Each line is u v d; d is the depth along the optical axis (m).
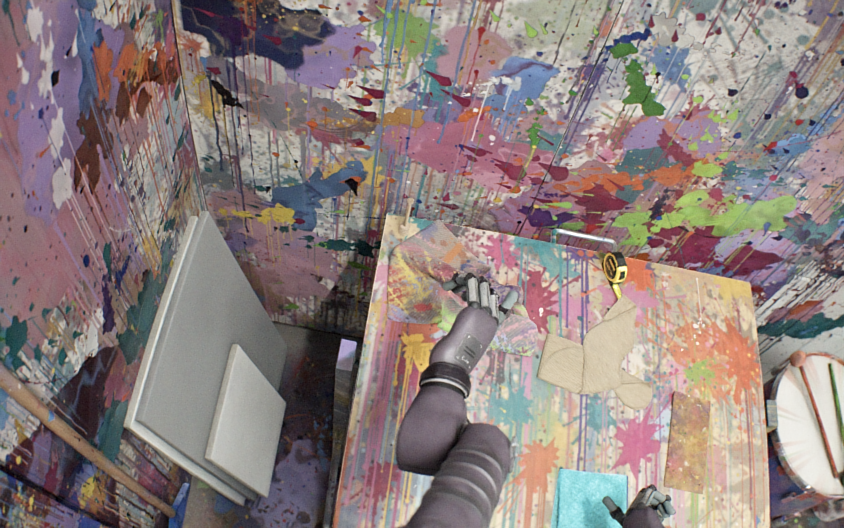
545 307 1.262
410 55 1.059
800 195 1.210
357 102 1.167
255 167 1.360
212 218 1.546
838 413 1.428
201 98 1.189
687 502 1.090
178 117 1.175
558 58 1.025
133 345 1.141
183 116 1.203
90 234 0.882
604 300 1.291
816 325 1.666
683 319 1.297
